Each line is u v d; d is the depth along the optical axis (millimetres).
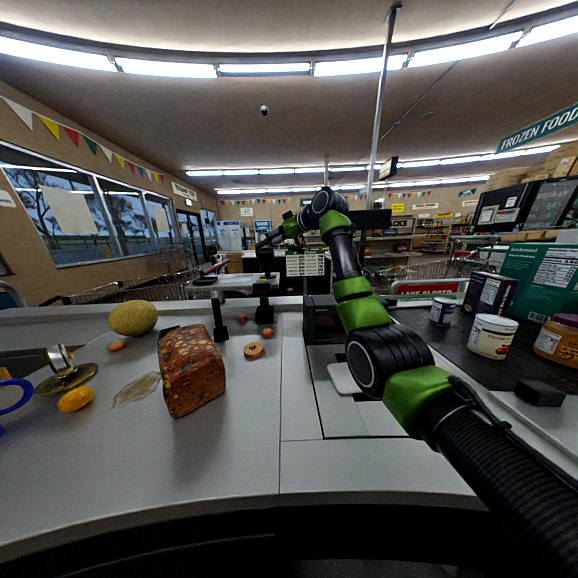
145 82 2561
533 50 2596
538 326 708
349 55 2224
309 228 468
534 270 720
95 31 2058
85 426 398
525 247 744
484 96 3232
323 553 322
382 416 382
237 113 3119
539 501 142
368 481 290
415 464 310
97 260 3650
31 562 289
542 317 703
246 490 284
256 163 5276
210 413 402
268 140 4012
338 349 596
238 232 9608
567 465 326
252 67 2223
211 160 4981
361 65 2262
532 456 159
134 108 3040
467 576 492
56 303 3000
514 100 3471
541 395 391
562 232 2553
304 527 303
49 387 491
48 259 2941
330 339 628
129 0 1805
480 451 165
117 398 454
